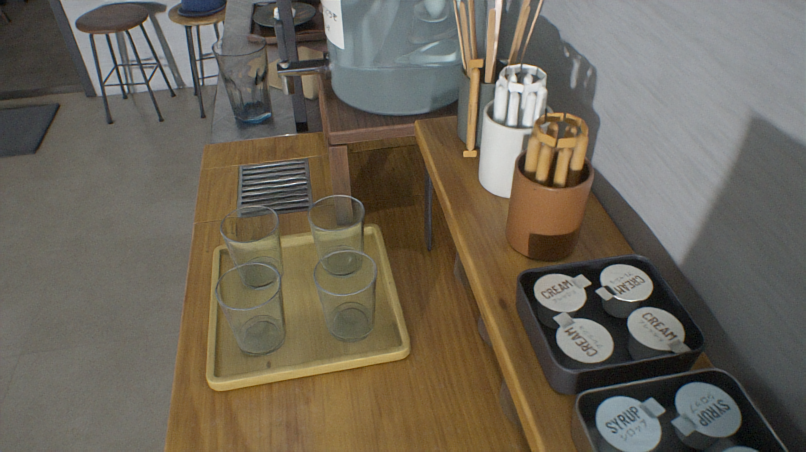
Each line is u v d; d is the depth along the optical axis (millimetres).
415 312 641
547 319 402
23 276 1964
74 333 1776
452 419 543
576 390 362
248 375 564
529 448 520
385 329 616
